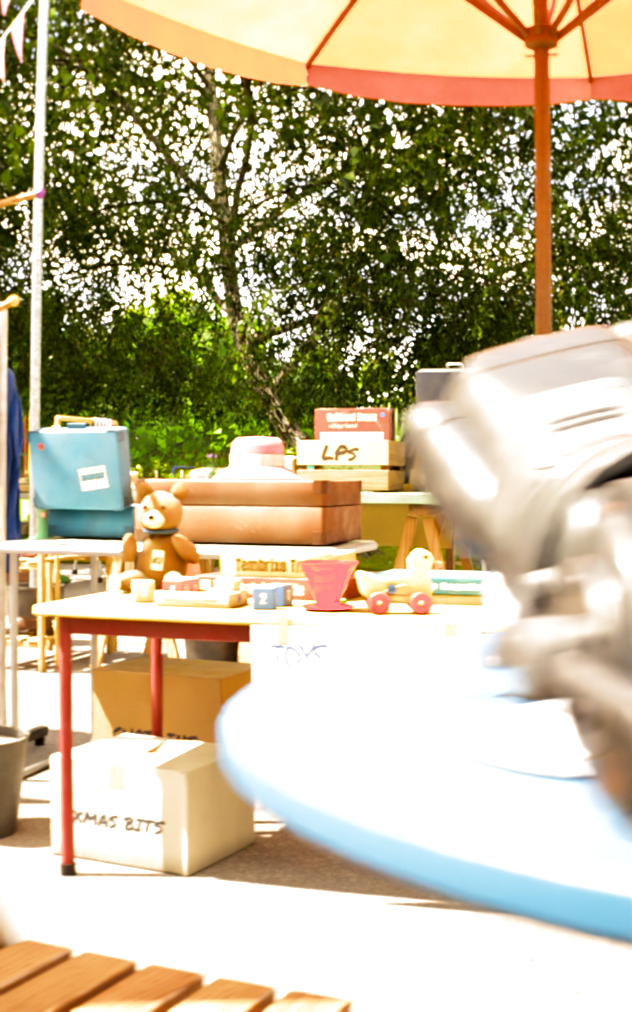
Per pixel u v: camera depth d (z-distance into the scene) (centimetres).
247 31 391.8
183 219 1241.1
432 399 515.1
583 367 37.9
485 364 39.3
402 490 550.2
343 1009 88.8
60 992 90.4
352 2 396.4
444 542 573.5
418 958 224.8
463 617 249.3
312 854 289.5
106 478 364.9
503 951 227.9
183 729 350.3
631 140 1457.9
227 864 281.1
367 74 425.2
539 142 313.9
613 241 1080.1
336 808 40.6
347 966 221.0
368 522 583.3
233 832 288.0
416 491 558.9
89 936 233.9
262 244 1209.0
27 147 1187.3
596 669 21.7
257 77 403.1
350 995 207.9
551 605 28.9
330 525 346.4
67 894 258.0
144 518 297.8
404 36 410.7
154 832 274.4
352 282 1321.6
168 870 273.5
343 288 1178.4
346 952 227.8
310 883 268.2
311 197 1166.2
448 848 36.2
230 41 393.2
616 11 397.4
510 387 37.8
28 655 608.9
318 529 342.6
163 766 276.0
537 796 40.7
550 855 34.2
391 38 411.9
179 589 266.9
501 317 1254.0
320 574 257.0
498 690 61.5
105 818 279.4
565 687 22.3
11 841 295.4
